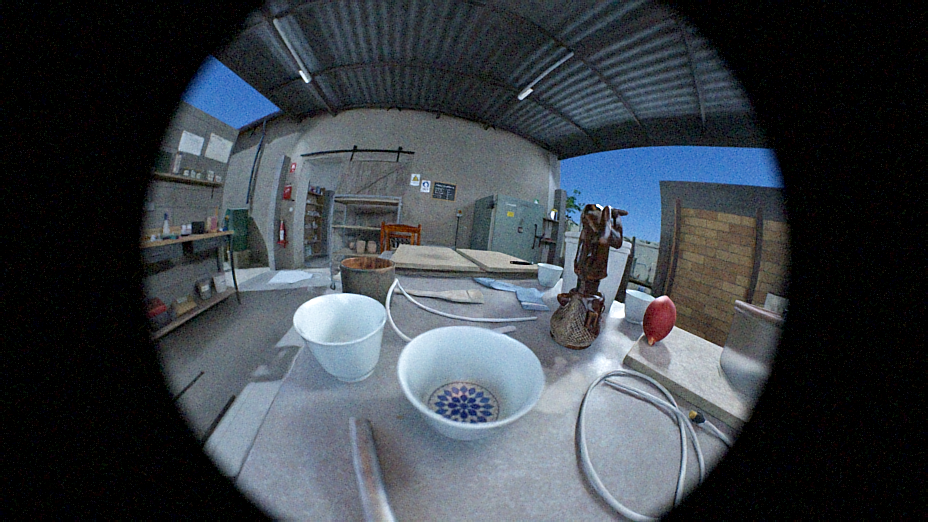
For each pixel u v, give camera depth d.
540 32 0.487
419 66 1.225
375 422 0.073
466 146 2.930
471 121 2.841
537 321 0.275
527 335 0.230
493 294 0.397
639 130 1.242
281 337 0.765
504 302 0.354
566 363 0.161
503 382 0.112
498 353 0.123
